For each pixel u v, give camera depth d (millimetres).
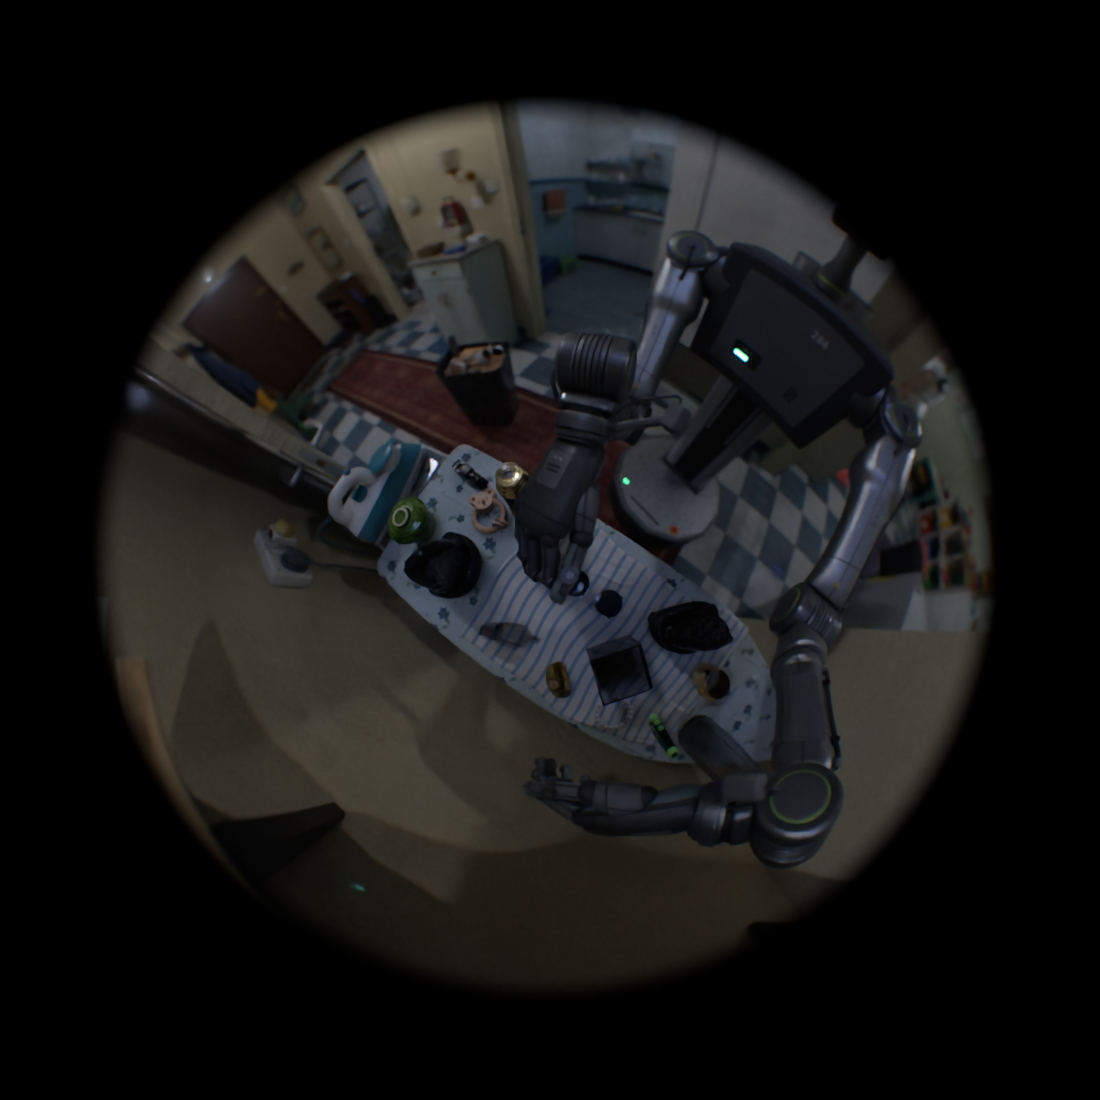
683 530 1031
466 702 399
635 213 1106
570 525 245
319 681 210
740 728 338
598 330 1625
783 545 1205
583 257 1962
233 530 239
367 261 1069
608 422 227
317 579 384
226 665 107
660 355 376
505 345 1068
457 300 1134
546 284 1846
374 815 113
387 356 1839
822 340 154
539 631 413
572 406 222
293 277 875
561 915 72
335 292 1259
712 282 231
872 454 163
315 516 611
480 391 1154
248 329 872
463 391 1156
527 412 1503
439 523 464
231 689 96
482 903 71
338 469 440
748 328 258
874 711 151
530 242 823
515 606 423
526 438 1465
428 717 301
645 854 179
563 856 157
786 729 130
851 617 598
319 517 632
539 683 396
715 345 348
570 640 406
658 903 86
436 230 757
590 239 1613
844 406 194
